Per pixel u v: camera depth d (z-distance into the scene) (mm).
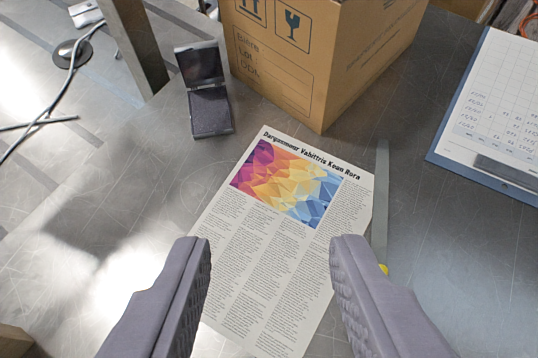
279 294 501
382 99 638
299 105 590
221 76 650
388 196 558
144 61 696
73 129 858
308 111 584
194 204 565
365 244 122
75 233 552
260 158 596
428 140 598
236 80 669
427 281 502
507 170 558
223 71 680
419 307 89
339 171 580
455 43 688
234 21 555
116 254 535
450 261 512
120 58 952
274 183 575
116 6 587
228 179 581
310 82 530
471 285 497
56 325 495
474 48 681
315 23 444
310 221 545
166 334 82
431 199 553
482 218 537
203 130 610
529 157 574
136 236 546
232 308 496
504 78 643
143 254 534
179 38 975
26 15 1038
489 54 668
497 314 480
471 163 573
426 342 77
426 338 78
